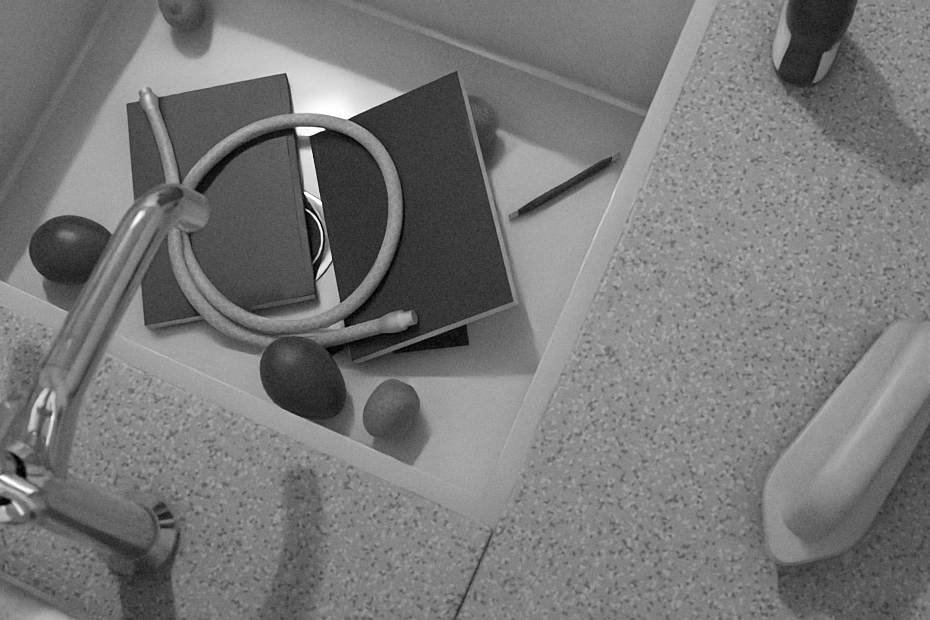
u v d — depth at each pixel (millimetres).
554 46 1032
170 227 582
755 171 771
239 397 788
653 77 1008
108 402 752
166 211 577
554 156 1056
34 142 1092
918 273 744
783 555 664
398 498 723
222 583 714
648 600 696
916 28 795
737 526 705
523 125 1066
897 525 699
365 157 1035
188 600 712
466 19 1055
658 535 707
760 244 756
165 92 1099
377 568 711
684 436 723
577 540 709
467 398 996
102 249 1004
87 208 1069
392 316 969
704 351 738
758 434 721
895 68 787
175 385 754
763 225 760
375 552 714
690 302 748
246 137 1052
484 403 994
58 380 546
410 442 988
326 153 1053
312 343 966
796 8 719
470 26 1064
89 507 605
